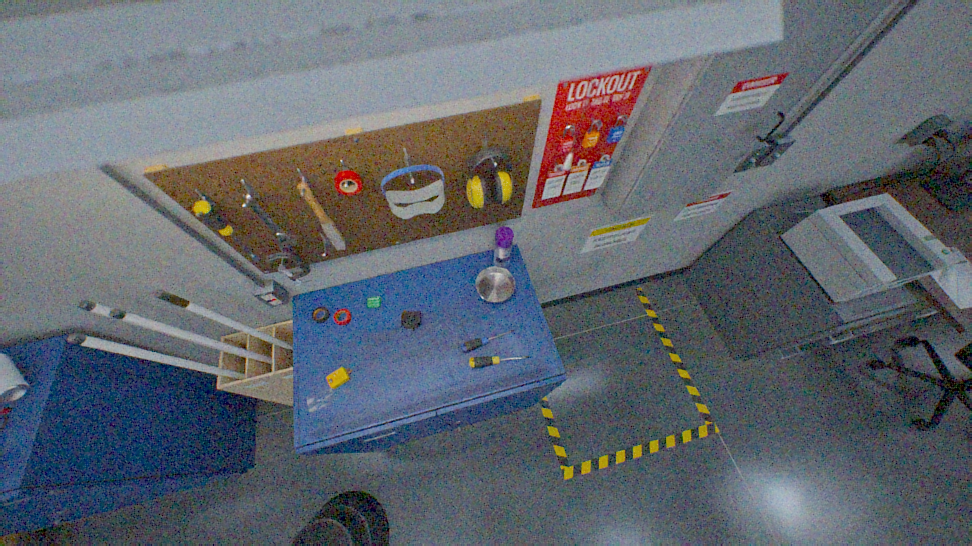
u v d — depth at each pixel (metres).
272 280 1.189
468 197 0.949
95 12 0.315
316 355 1.198
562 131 0.925
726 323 2.053
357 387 1.145
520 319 1.247
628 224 1.514
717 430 1.888
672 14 0.357
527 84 0.347
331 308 1.281
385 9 0.308
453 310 1.269
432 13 0.305
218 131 0.315
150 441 1.291
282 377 1.425
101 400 1.153
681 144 0.923
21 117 0.293
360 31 0.302
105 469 1.116
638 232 1.611
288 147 0.742
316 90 0.321
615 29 0.351
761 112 0.892
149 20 0.307
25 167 0.299
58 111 0.296
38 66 0.276
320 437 1.076
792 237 1.569
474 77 0.339
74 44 0.290
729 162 1.062
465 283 1.320
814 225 1.472
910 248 1.395
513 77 0.344
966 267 1.503
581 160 1.012
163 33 0.296
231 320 1.191
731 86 0.784
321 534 1.414
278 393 1.611
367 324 1.249
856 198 1.692
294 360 1.191
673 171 1.026
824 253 1.456
